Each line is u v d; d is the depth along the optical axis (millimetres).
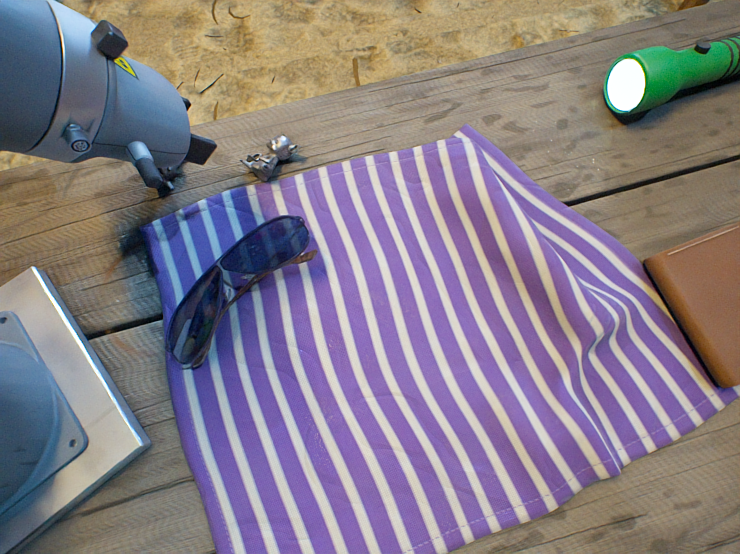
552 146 379
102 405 295
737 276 322
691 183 368
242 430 302
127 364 318
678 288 318
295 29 1409
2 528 271
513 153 377
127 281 338
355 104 392
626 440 300
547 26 1425
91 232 351
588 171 371
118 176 367
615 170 372
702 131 385
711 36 420
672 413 307
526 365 317
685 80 363
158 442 301
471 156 348
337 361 318
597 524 285
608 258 344
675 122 388
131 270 340
